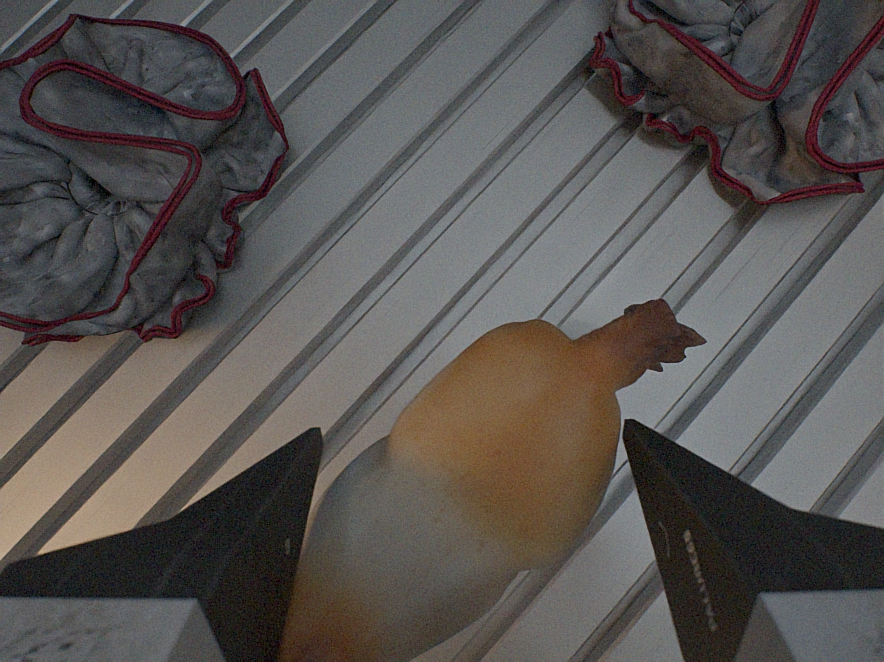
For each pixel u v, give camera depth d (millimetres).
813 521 85
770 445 230
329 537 117
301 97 265
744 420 227
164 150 206
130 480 237
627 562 220
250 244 253
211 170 213
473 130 257
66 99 224
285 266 251
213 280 235
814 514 86
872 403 225
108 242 235
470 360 121
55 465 240
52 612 72
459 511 106
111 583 79
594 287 241
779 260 238
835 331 231
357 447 234
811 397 232
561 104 270
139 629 69
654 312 138
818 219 240
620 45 241
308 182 257
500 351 121
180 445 239
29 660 66
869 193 253
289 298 248
